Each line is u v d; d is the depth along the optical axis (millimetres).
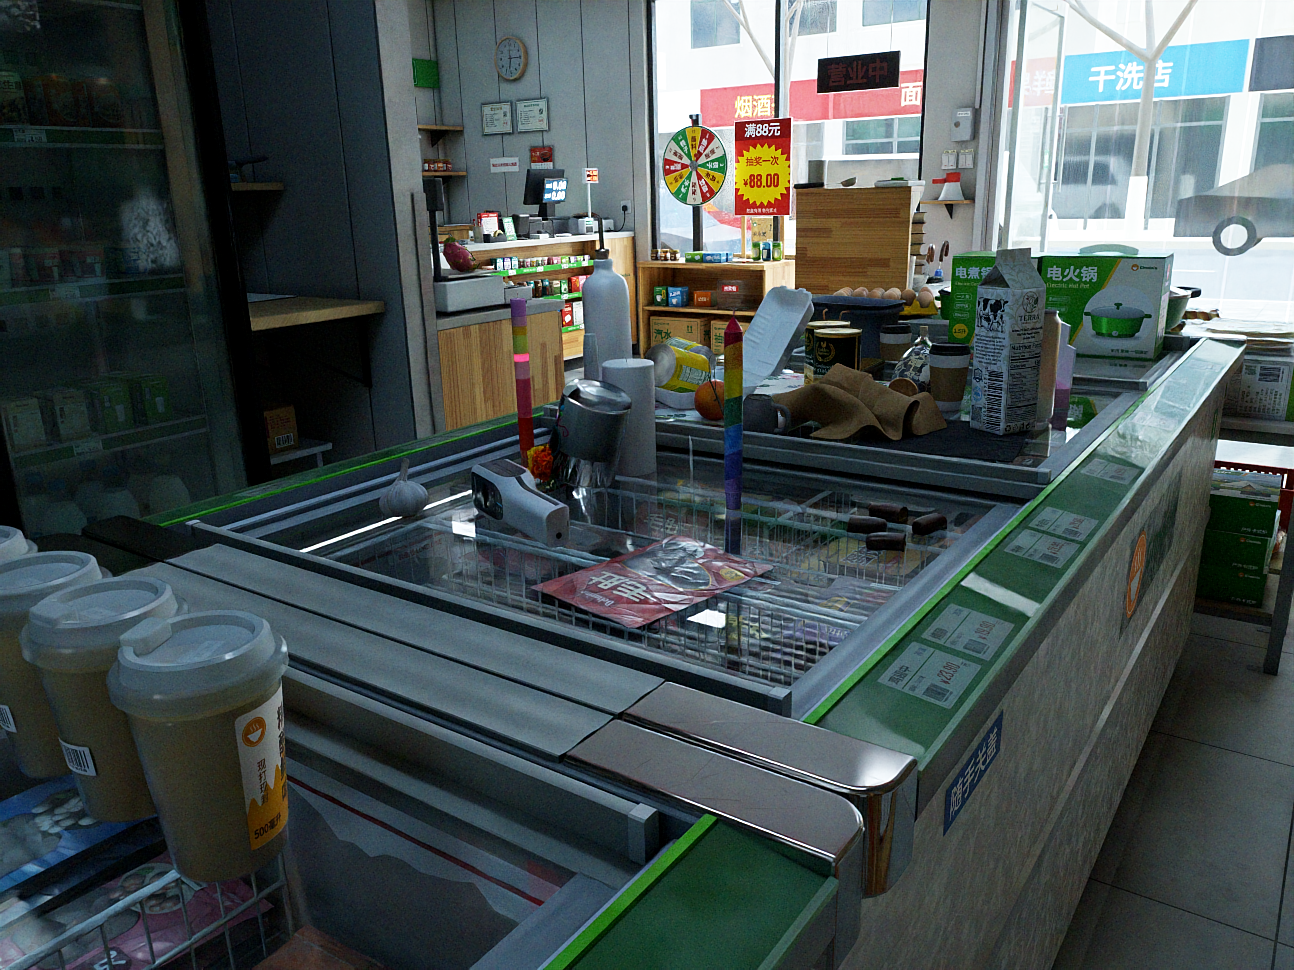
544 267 6467
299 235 2873
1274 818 1921
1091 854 1610
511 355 3130
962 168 5790
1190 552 2121
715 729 684
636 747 665
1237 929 1642
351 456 2996
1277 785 2024
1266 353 2419
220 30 2843
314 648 829
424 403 2801
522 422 1504
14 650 668
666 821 608
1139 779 2057
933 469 1303
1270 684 2422
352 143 2649
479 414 3052
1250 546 2435
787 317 1809
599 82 7061
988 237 5823
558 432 1330
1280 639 2436
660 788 619
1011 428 1462
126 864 964
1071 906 1513
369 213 2680
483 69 7630
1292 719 2265
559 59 7206
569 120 7292
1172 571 1964
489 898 733
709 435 1494
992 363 1449
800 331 1733
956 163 5802
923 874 805
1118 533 1167
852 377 1600
